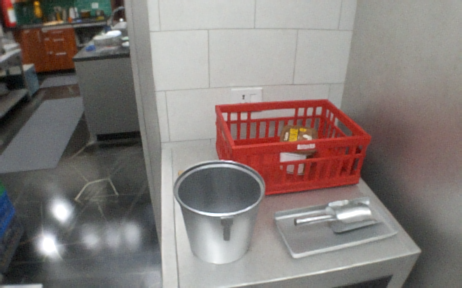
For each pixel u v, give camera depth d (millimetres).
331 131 1077
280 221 810
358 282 728
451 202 684
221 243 645
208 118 1143
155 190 1257
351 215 817
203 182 751
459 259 660
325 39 1055
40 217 2217
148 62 986
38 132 3386
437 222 733
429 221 762
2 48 3430
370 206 858
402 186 867
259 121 1089
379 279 739
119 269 1856
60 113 3833
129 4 882
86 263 1881
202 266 689
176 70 1029
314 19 1011
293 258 710
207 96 1097
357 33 1013
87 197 2437
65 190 2506
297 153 921
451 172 679
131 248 2006
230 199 780
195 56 1015
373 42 932
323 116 1125
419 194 797
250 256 715
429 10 682
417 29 735
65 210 2296
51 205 2339
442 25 651
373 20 914
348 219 809
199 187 750
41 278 1757
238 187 755
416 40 746
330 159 879
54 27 4888
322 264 693
